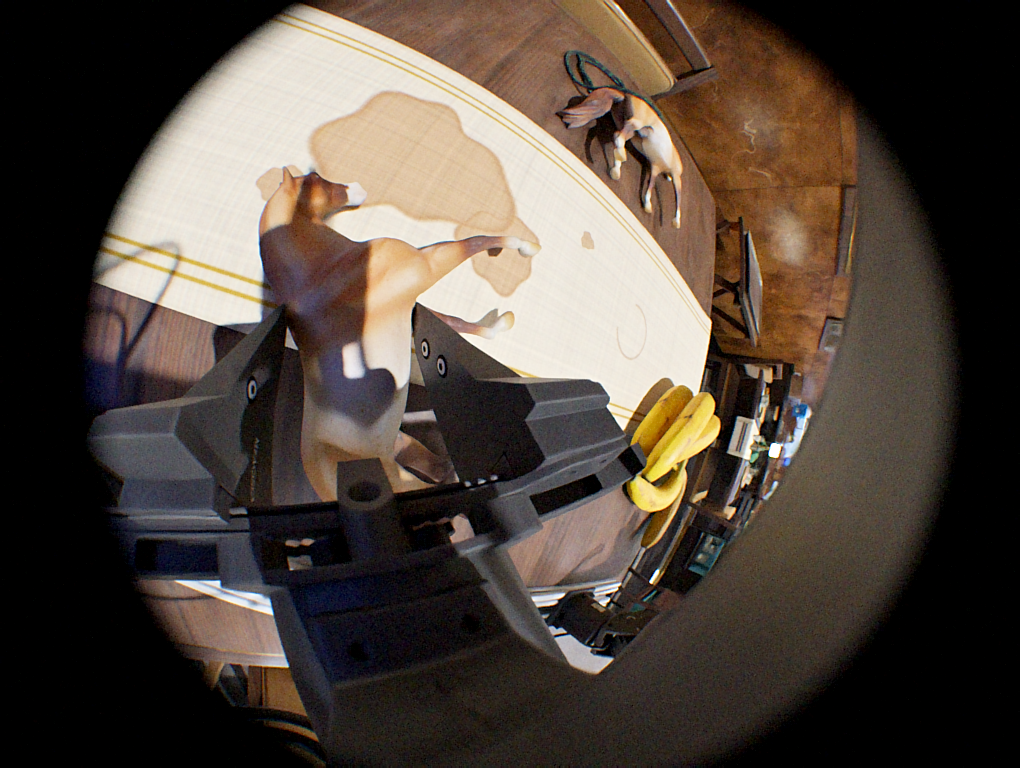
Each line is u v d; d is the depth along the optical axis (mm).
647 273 300
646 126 203
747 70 268
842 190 397
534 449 64
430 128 132
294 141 84
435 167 143
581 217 225
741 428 1391
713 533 3117
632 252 277
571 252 225
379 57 87
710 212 452
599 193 234
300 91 70
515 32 133
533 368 220
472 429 88
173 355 69
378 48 83
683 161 360
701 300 427
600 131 225
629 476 93
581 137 211
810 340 1462
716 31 205
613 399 291
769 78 250
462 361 88
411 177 137
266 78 51
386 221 136
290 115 74
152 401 60
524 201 189
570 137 203
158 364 62
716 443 3575
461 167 154
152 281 51
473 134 151
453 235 163
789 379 2028
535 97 170
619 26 187
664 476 436
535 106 173
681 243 358
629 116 188
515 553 247
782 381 2074
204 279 75
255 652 84
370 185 123
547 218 204
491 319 191
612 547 375
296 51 52
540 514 76
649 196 269
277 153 80
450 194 155
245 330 98
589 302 246
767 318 1585
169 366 67
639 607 1697
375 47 81
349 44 69
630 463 94
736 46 217
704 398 294
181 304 67
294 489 125
